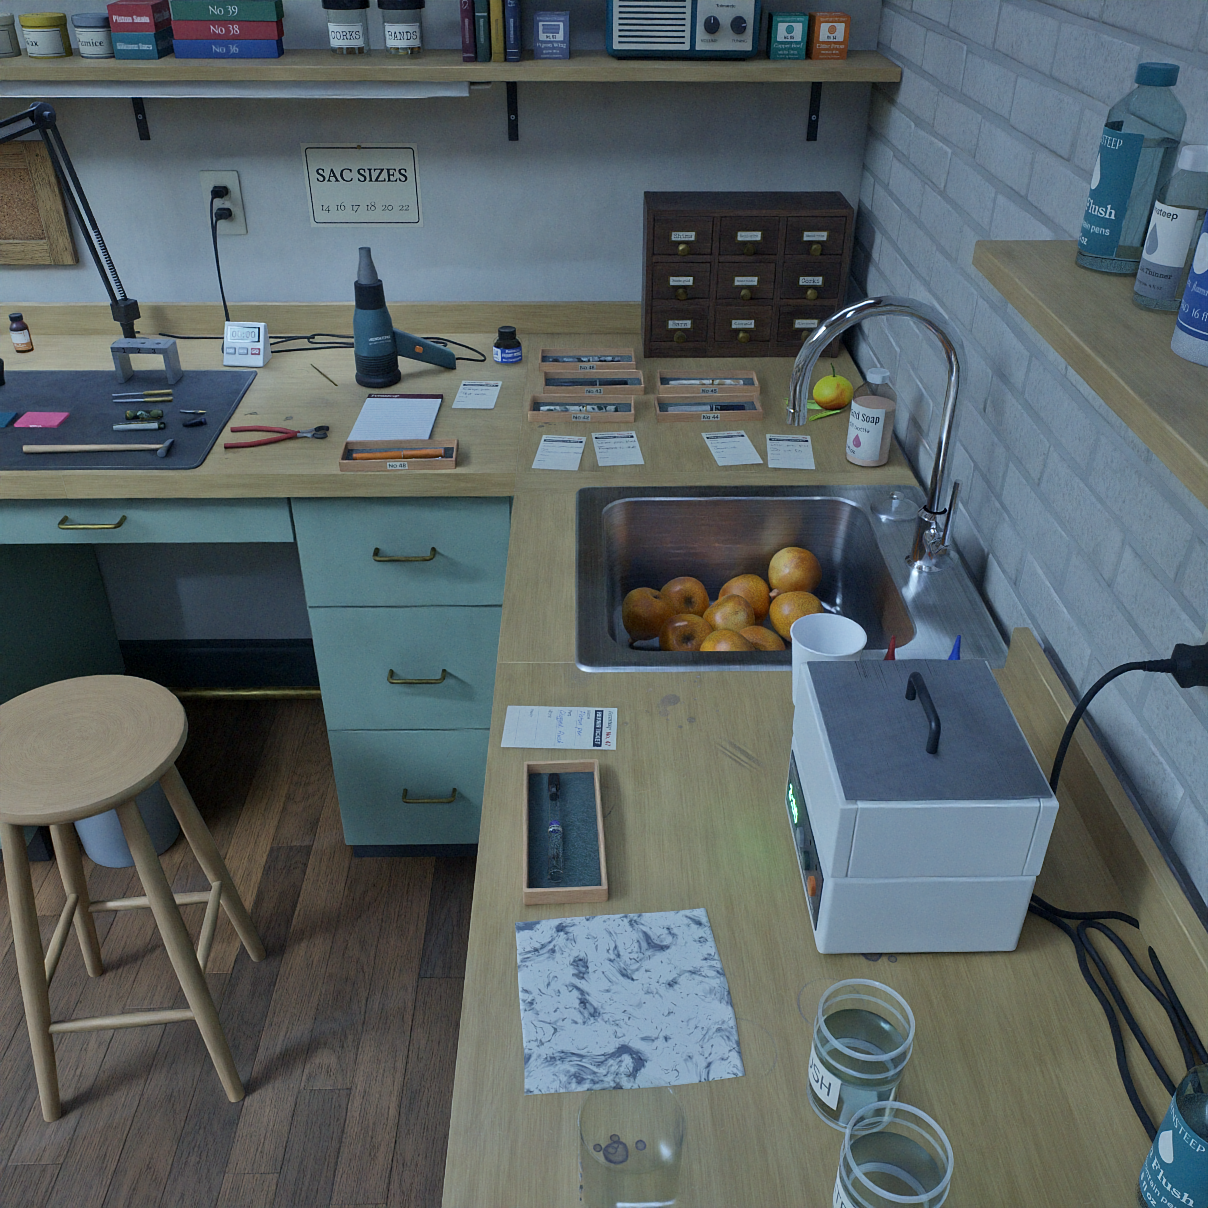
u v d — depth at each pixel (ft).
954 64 5.290
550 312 7.335
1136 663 3.066
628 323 7.385
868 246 6.924
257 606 8.627
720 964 3.203
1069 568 4.088
